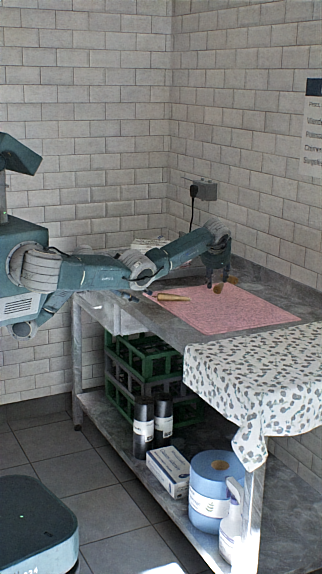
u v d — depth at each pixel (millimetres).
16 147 1741
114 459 2959
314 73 2216
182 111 3039
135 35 2978
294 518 2264
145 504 2652
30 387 3265
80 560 2341
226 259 2164
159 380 2722
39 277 1687
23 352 3193
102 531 2491
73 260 1747
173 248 2001
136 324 2575
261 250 2614
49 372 3286
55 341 3250
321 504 2341
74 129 2982
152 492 2427
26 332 2162
